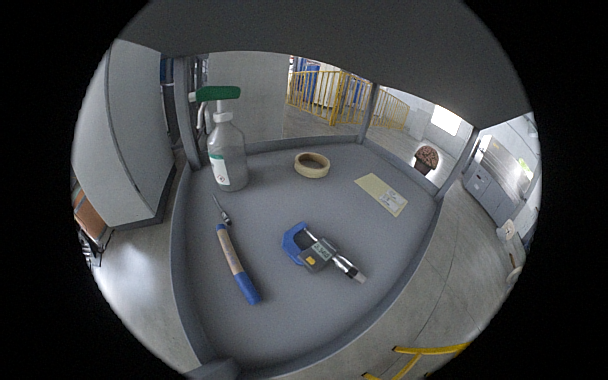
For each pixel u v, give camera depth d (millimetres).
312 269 149
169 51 71
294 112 3173
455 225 772
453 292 268
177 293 64
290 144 437
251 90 790
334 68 3588
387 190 337
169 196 664
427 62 82
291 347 66
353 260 180
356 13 52
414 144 3095
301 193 289
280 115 1032
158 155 559
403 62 124
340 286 144
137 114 273
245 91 772
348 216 254
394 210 277
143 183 365
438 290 338
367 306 116
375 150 550
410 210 283
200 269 124
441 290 328
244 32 105
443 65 63
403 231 229
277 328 88
